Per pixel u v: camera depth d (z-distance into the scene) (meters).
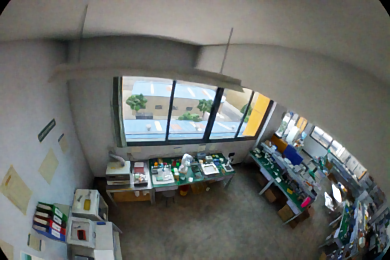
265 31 0.487
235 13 0.406
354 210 1.408
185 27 0.823
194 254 1.661
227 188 3.337
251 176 3.922
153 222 2.108
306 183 2.334
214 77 0.746
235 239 2.021
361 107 0.210
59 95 1.093
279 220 2.442
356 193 2.386
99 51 1.270
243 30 0.599
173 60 1.797
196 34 1.006
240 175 3.889
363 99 0.192
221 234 2.121
